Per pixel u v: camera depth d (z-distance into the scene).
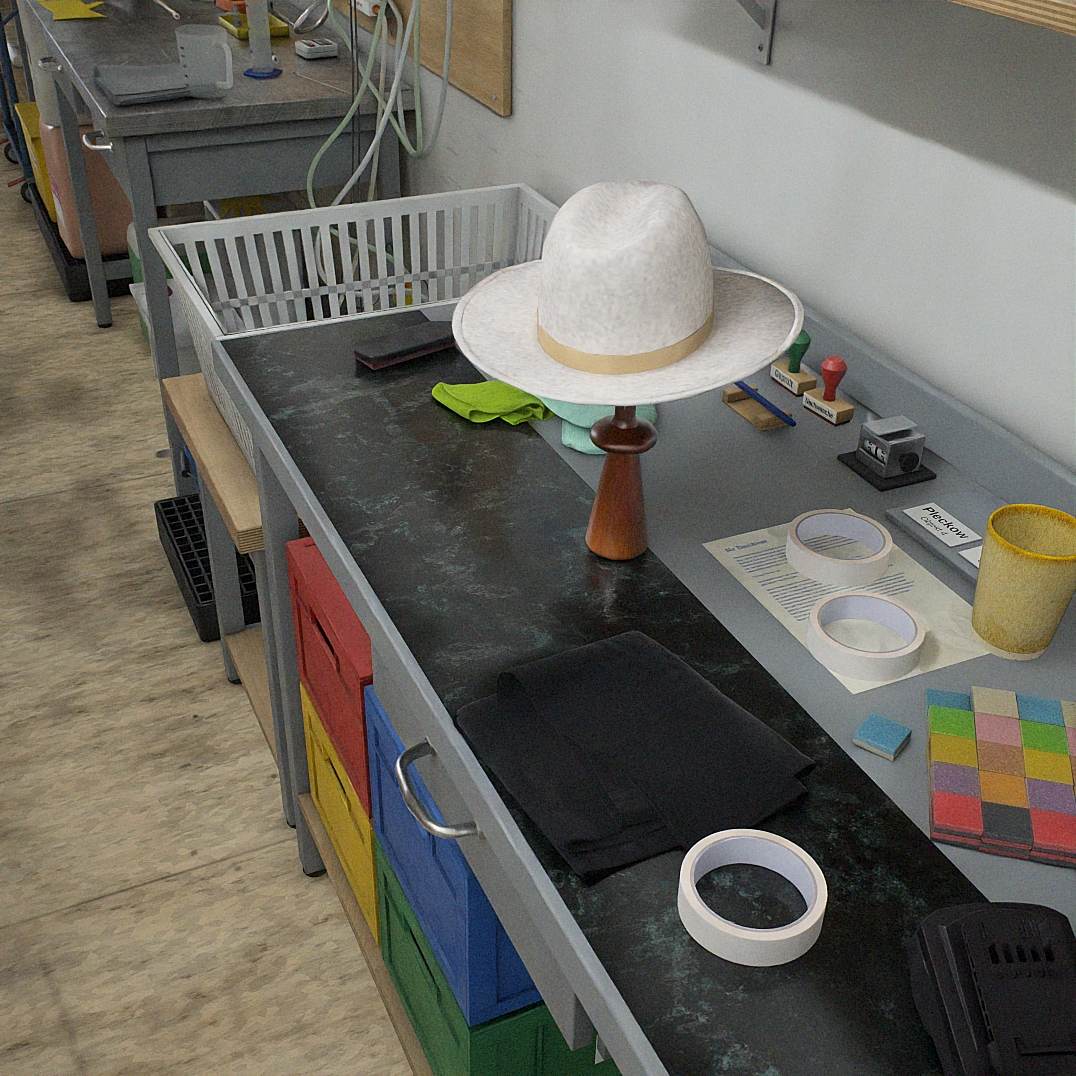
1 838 2.074
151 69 2.592
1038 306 1.234
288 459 1.334
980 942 0.734
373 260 3.145
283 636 1.757
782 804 0.914
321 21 2.935
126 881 2.003
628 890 0.858
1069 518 1.060
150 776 2.197
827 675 1.055
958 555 1.194
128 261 3.681
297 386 1.472
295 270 2.056
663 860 0.880
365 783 1.522
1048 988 0.720
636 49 1.806
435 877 1.323
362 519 1.237
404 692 1.075
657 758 0.940
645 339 1.003
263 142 2.573
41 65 3.130
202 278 2.000
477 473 1.315
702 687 0.995
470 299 1.112
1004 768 0.939
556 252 0.999
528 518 1.245
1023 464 1.257
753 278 1.150
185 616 2.578
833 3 1.410
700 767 0.932
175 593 2.643
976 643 1.094
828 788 0.943
